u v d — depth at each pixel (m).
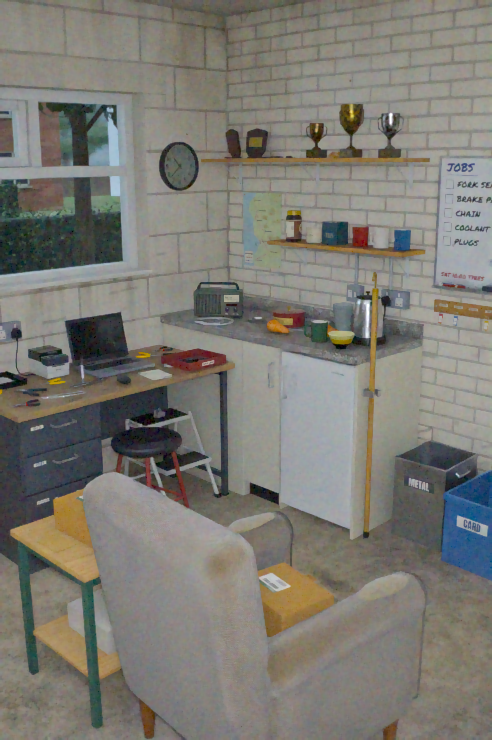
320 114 4.087
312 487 3.889
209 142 4.509
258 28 4.269
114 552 2.077
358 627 2.056
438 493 3.585
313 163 4.181
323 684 2.008
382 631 2.117
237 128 4.522
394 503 3.767
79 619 2.694
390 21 3.691
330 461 3.771
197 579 1.767
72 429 3.452
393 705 2.254
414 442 4.007
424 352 3.917
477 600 3.232
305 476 3.909
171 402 4.569
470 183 3.548
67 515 2.575
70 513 2.560
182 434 4.553
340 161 3.783
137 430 3.763
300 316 4.145
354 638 2.040
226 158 4.624
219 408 4.277
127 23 3.981
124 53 4.003
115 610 2.212
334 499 3.799
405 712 2.313
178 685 2.053
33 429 3.311
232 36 4.413
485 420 3.741
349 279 4.161
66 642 2.666
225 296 4.382
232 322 4.271
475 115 3.483
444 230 3.688
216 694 1.895
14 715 2.560
